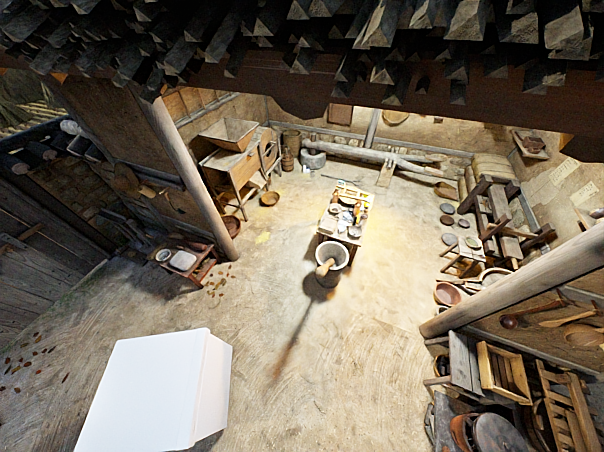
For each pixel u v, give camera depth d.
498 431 1.218
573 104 0.165
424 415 1.746
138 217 3.076
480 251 2.290
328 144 3.852
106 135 1.752
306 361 2.033
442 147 3.525
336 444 1.649
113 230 2.852
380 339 2.142
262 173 3.362
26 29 0.222
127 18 0.216
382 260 2.761
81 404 1.850
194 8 0.215
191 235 2.572
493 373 1.520
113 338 2.213
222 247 2.555
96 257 2.755
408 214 3.302
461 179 3.583
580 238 0.896
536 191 2.525
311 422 1.740
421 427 1.698
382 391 1.862
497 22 0.124
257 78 0.255
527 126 0.197
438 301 2.324
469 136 3.255
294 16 0.129
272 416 1.772
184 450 1.647
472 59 0.161
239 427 1.731
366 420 1.738
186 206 2.160
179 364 1.322
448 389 1.855
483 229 2.544
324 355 2.062
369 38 0.116
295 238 3.047
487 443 1.190
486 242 2.413
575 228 1.941
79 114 1.678
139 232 2.425
